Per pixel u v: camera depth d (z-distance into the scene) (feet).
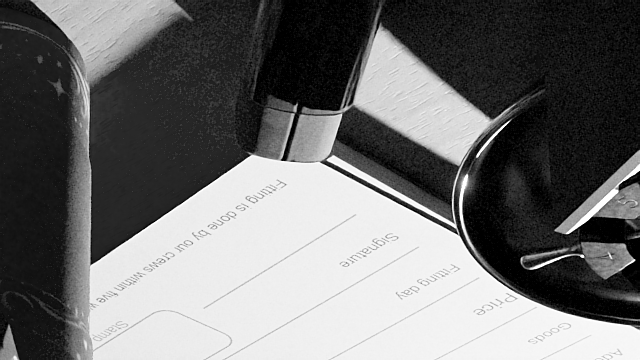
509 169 1.630
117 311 1.845
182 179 1.702
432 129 1.629
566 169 1.053
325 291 1.799
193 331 1.872
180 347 1.900
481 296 1.798
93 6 1.506
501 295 1.796
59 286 1.376
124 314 1.849
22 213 1.383
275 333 1.869
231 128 1.636
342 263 1.757
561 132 1.071
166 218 1.704
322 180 1.646
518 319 1.832
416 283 1.782
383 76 1.570
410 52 1.542
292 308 1.828
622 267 1.585
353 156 1.639
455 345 1.878
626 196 1.498
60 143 1.453
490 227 1.651
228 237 1.726
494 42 1.529
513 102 1.489
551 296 1.703
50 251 1.384
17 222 1.375
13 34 1.485
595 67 1.054
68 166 1.450
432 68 1.559
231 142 1.653
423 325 1.847
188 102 1.607
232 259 1.757
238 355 1.909
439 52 1.541
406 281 1.780
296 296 1.809
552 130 1.083
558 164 1.064
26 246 1.368
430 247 1.730
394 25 1.515
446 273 1.766
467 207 1.601
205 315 1.845
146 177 1.701
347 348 1.890
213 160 1.676
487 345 1.876
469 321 1.838
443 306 1.816
